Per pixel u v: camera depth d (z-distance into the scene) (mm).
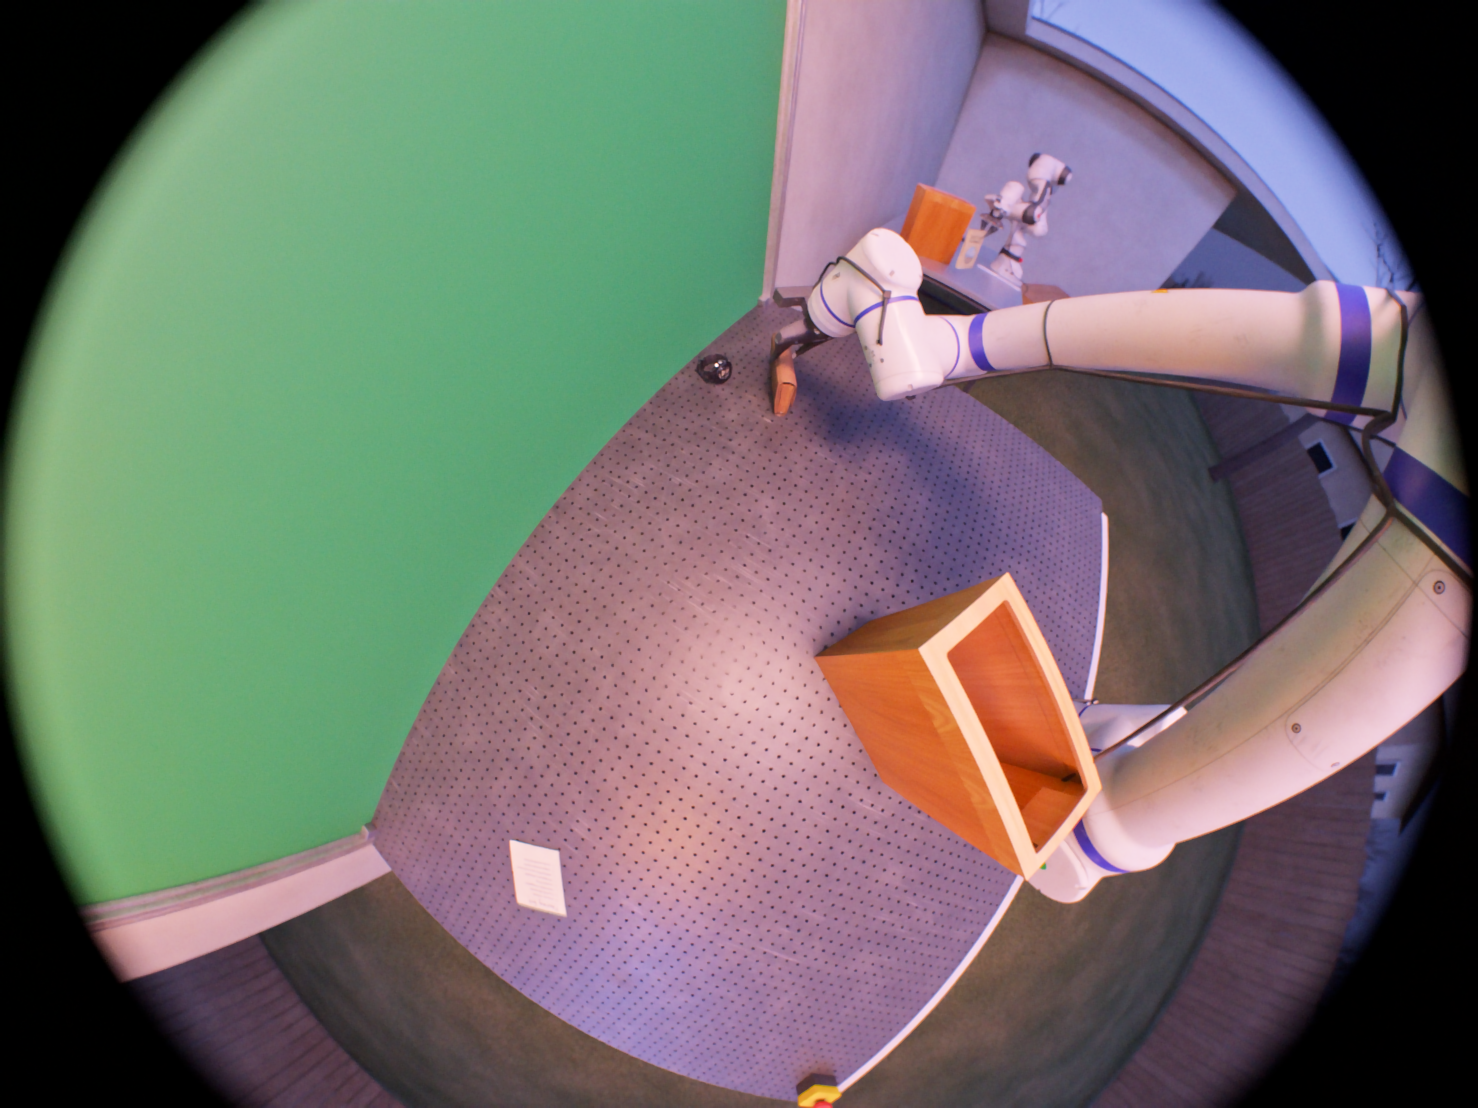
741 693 506
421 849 371
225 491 94
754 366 733
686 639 531
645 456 642
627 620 539
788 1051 253
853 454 658
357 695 318
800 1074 219
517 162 169
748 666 526
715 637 533
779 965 343
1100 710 334
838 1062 230
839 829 434
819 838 429
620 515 599
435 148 98
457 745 453
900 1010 281
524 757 458
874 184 983
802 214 768
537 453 496
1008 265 1034
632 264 410
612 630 533
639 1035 266
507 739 465
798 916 380
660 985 322
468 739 459
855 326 377
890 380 362
